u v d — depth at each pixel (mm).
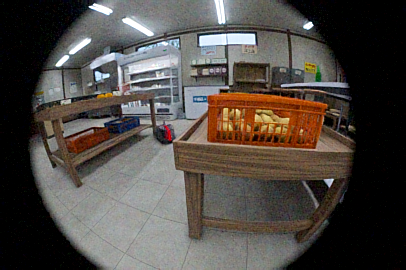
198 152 342
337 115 2032
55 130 662
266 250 429
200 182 402
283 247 412
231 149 313
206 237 559
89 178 999
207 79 3378
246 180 994
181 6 1901
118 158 1404
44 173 919
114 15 1773
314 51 2175
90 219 589
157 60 3405
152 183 1002
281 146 314
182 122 3046
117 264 365
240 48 2844
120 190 898
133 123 1955
